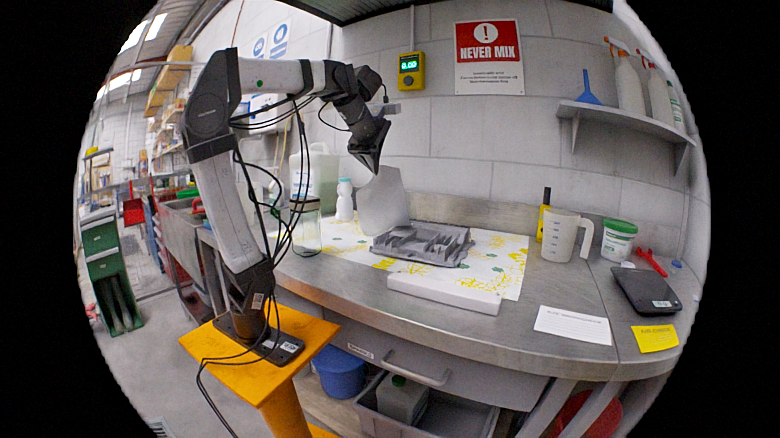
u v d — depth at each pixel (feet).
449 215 2.961
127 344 2.988
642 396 1.197
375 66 3.134
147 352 3.198
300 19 3.667
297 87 1.242
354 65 3.292
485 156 2.687
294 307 1.899
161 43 8.277
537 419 1.030
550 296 1.299
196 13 7.298
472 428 2.385
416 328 1.135
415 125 3.031
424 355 1.345
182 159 7.946
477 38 2.399
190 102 0.773
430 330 1.099
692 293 0.767
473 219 2.824
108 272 3.055
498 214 2.669
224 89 0.880
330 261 1.822
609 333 0.853
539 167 2.408
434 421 2.563
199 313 4.320
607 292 1.242
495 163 2.646
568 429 0.964
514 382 1.088
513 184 2.587
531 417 1.097
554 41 1.971
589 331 0.912
